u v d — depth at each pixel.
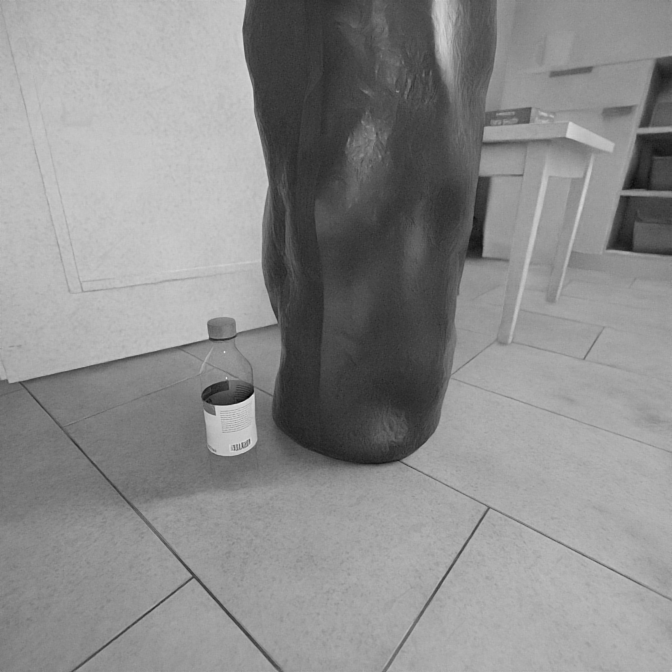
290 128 0.446
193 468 0.569
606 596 0.403
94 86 0.707
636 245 1.765
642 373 0.876
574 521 0.491
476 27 0.431
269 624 0.372
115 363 0.881
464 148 0.462
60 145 0.703
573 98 1.719
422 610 0.388
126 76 0.731
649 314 1.269
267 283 0.580
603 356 0.958
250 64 0.449
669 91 1.821
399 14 0.378
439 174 0.445
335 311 0.500
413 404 0.556
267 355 0.933
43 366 0.789
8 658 0.343
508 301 0.989
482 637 0.365
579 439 0.648
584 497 0.529
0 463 0.573
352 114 0.415
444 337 0.541
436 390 0.556
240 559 0.435
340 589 0.405
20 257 0.716
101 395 0.752
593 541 0.464
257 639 0.360
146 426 0.662
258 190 0.951
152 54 0.745
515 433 0.660
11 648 0.350
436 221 0.475
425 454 0.606
